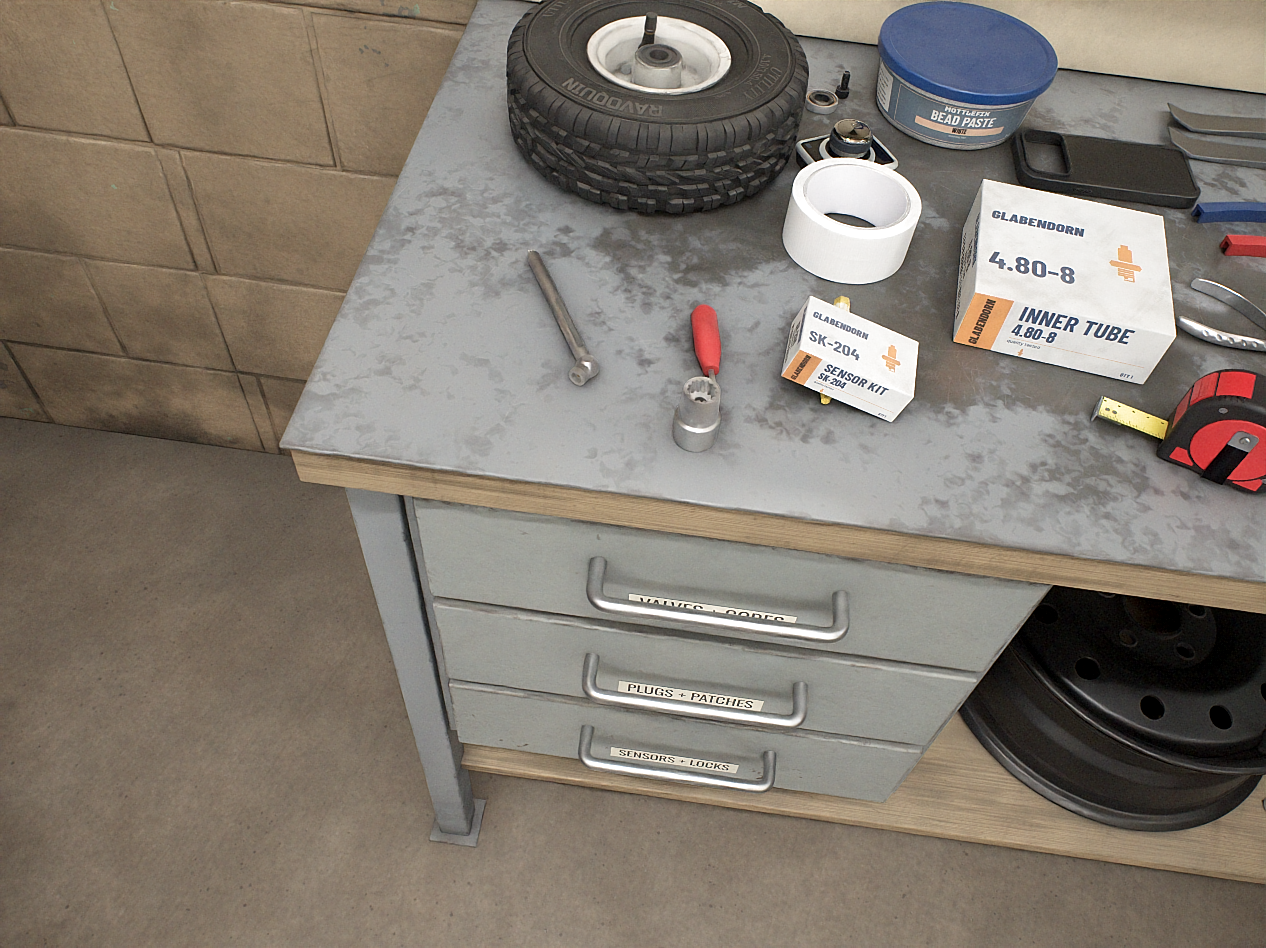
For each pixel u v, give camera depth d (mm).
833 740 926
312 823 1335
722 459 656
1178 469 677
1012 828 1175
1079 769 1159
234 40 1099
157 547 1581
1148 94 974
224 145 1212
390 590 832
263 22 1078
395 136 1172
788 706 880
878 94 919
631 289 752
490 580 772
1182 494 663
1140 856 1165
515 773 1183
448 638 857
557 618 814
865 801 1183
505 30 969
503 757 1187
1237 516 655
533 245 775
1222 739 1087
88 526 1597
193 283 1404
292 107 1158
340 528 1626
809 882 1330
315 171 1226
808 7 972
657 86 822
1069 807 1188
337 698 1445
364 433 649
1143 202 860
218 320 1462
